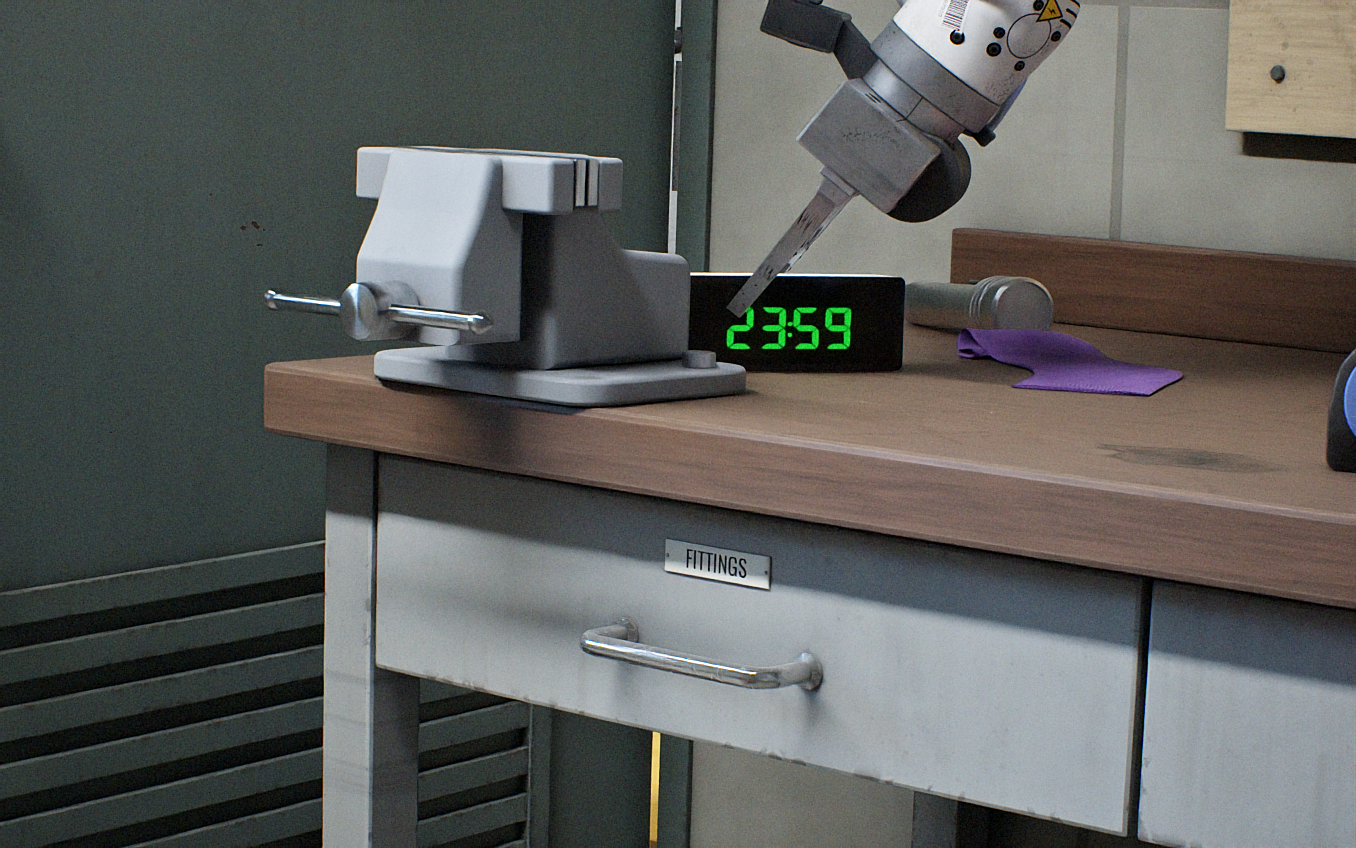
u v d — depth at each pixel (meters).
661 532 1.556
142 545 1.939
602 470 1.544
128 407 1.916
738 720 1.532
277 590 2.045
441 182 1.554
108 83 1.873
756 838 2.357
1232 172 2.034
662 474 1.517
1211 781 1.351
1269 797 1.331
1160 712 1.366
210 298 1.966
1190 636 1.353
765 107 2.296
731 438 1.486
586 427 1.549
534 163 1.527
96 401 1.893
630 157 2.312
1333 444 1.398
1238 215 2.033
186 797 1.983
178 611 1.971
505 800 2.257
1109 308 2.083
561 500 1.601
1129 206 2.090
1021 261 2.128
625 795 2.390
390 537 1.689
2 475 1.836
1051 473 1.367
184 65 1.924
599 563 1.586
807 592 1.496
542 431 1.569
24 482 1.851
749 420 1.519
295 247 2.026
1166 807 1.367
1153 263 2.057
